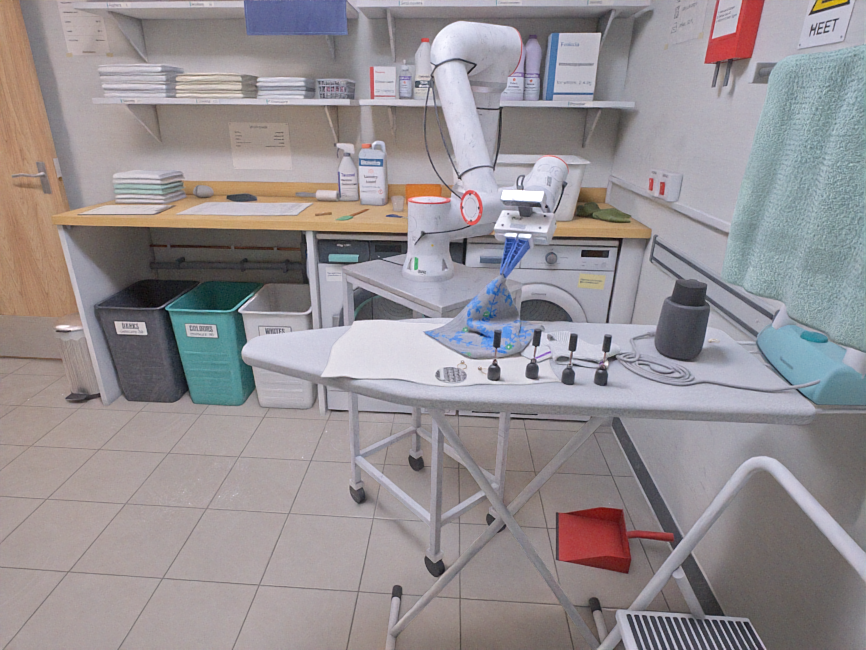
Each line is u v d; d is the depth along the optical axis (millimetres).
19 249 2654
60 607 1464
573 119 2408
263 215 2134
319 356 983
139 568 1593
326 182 2598
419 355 989
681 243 1705
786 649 1120
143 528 1746
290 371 957
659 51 1944
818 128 510
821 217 484
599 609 1444
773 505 1183
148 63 2442
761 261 588
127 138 2583
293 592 1519
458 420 2376
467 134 1177
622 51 2288
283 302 2650
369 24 2316
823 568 1020
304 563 1617
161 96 2249
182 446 2174
